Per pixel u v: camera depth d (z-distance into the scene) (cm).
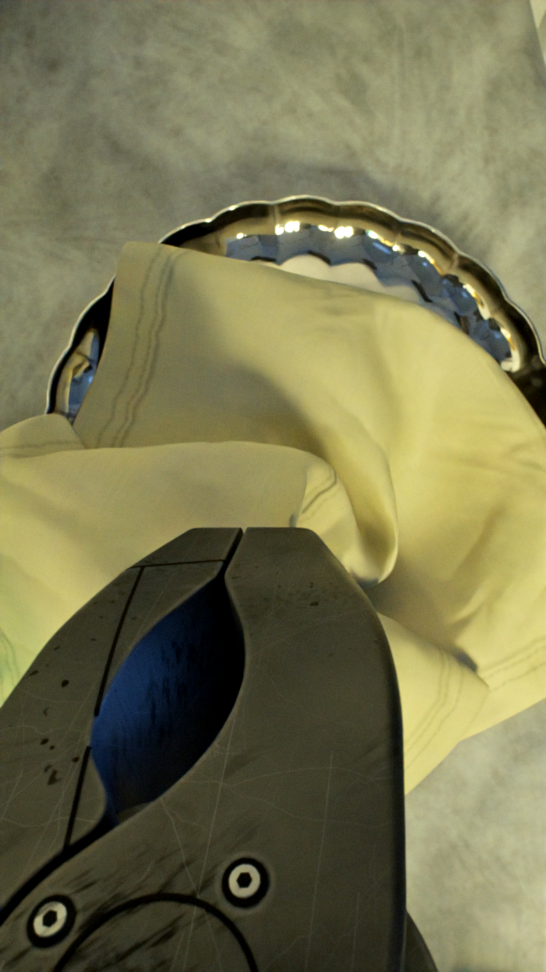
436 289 23.5
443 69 25.3
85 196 26.0
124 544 19.0
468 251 24.5
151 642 11.7
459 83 25.2
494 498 22.0
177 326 23.1
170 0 26.6
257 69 26.0
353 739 9.1
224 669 14.3
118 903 7.6
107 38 26.7
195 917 7.4
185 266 22.1
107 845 8.2
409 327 22.3
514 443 21.8
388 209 24.9
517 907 22.0
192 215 25.6
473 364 22.3
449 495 23.1
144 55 26.4
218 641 13.8
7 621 22.7
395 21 25.7
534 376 22.4
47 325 25.6
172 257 22.2
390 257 23.7
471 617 20.9
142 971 7.0
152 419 24.2
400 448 22.6
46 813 8.7
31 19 27.0
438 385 22.8
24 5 27.1
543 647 20.9
